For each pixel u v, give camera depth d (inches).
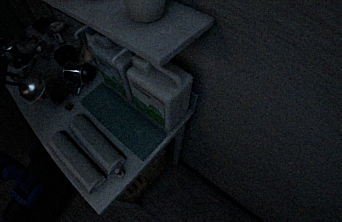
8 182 55.74
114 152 25.26
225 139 30.46
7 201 52.32
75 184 24.28
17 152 61.78
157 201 55.24
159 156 44.82
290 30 11.82
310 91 13.92
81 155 25.24
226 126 27.54
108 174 25.20
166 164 61.25
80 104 30.98
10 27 36.60
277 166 25.04
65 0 18.21
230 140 29.55
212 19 15.52
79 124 27.09
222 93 22.94
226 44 17.19
